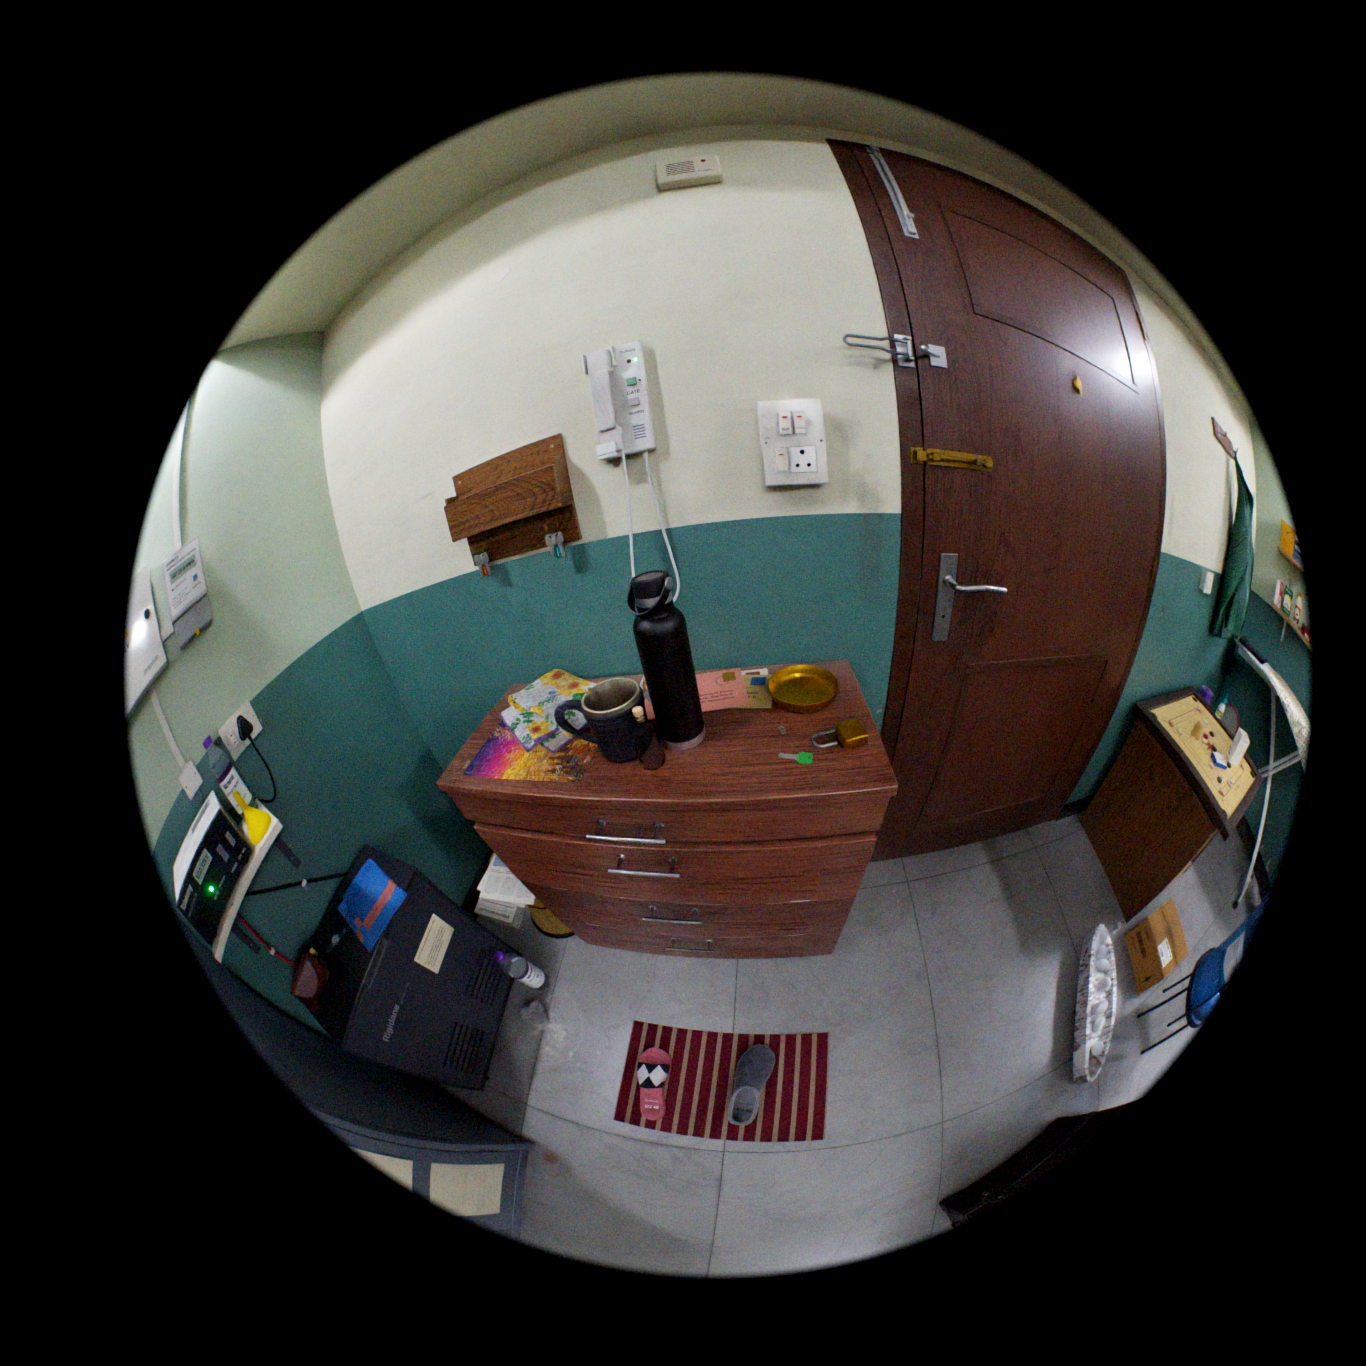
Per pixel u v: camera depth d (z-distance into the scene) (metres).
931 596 0.665
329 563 0.619
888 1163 0.243
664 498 0.615
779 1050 0.668
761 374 0.487
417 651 0.828
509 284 0.360
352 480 0.558
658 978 0.910
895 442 0.524
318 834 0.515
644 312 0.427
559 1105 0.486
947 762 0.895
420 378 0.450
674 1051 0.689
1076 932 0.640
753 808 0.496
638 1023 0.770
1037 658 0.705
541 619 0.756
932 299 0.349
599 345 0.461
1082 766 0.897
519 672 0.835
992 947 0.760
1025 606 0.645
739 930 0.761
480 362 0.455
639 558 0.676
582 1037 0.716
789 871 0.586
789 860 0.566
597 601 0.728
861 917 1.004
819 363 0.465
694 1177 0.298
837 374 0.472
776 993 0.835
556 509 0.620
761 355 0.468
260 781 0.356
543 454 0.563
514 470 0.578
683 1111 0.511
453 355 0.435
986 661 0.727
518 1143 0.270
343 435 0.482
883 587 0.669
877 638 0.727
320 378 0.349
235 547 0.263
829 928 0.740
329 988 0.254
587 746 0.604
